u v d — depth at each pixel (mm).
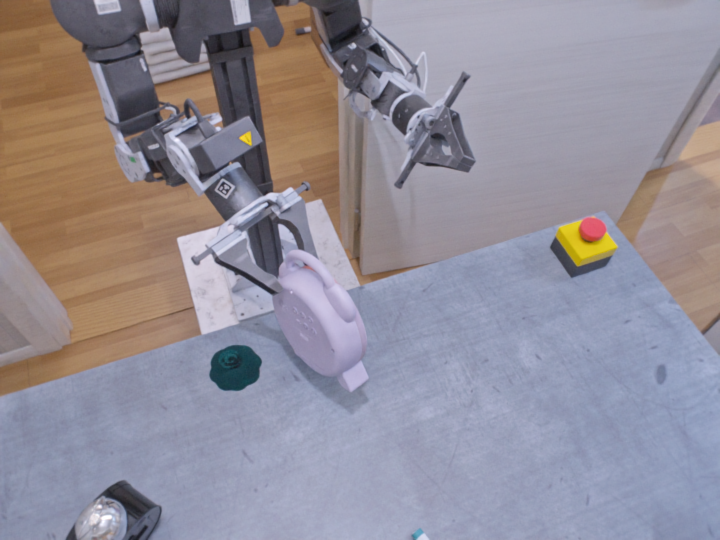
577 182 1800
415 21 1220
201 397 838
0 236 1434
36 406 826
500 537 744
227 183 706
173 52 2403
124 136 868
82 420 816
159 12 765
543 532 748
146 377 853
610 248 935
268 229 1208
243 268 710
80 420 816
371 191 1616
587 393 855
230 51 862
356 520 751
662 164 2241
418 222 1779
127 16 753
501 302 938
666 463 801
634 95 1549
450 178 1648
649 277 972
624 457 804
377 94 866
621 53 1421
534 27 1301
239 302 1320
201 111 2380
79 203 2097
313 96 2446
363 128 1534
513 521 755
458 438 814
